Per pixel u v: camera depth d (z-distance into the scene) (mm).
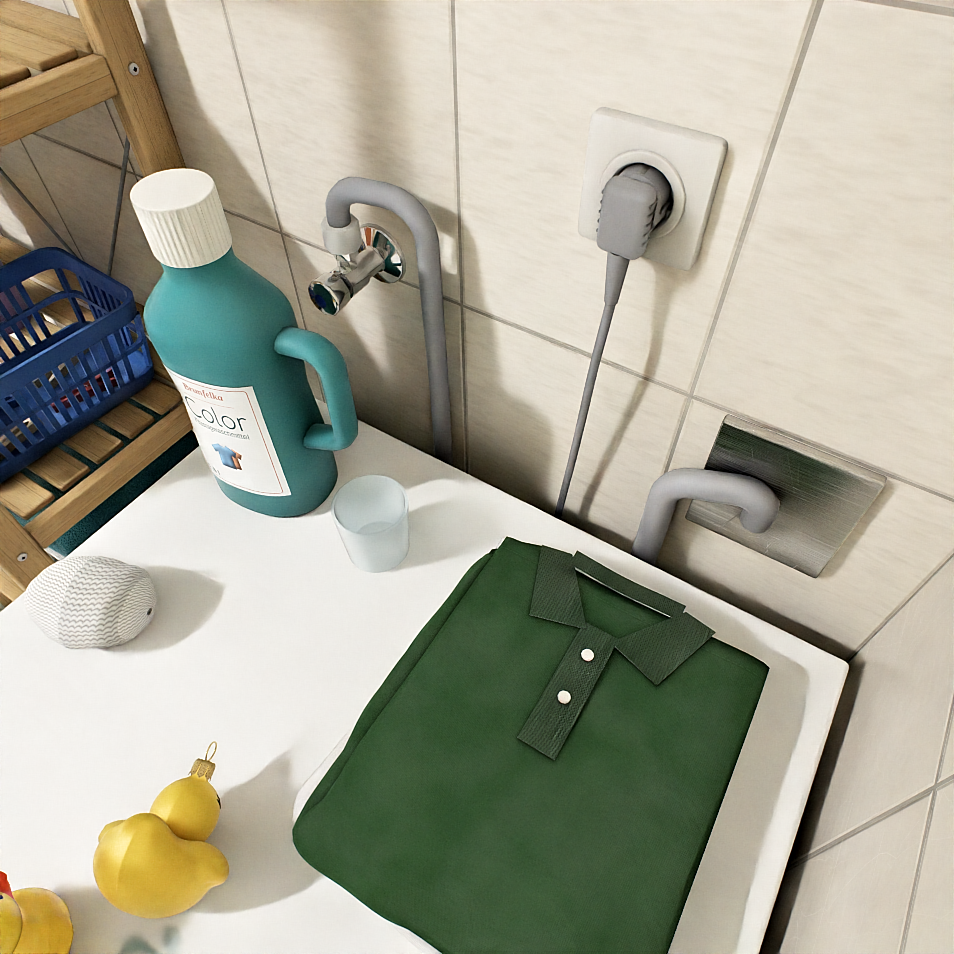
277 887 441
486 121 445
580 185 438
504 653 502
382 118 489
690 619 518
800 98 341
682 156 382
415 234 498
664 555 649
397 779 441
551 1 374
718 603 566
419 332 626
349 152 527
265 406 516
